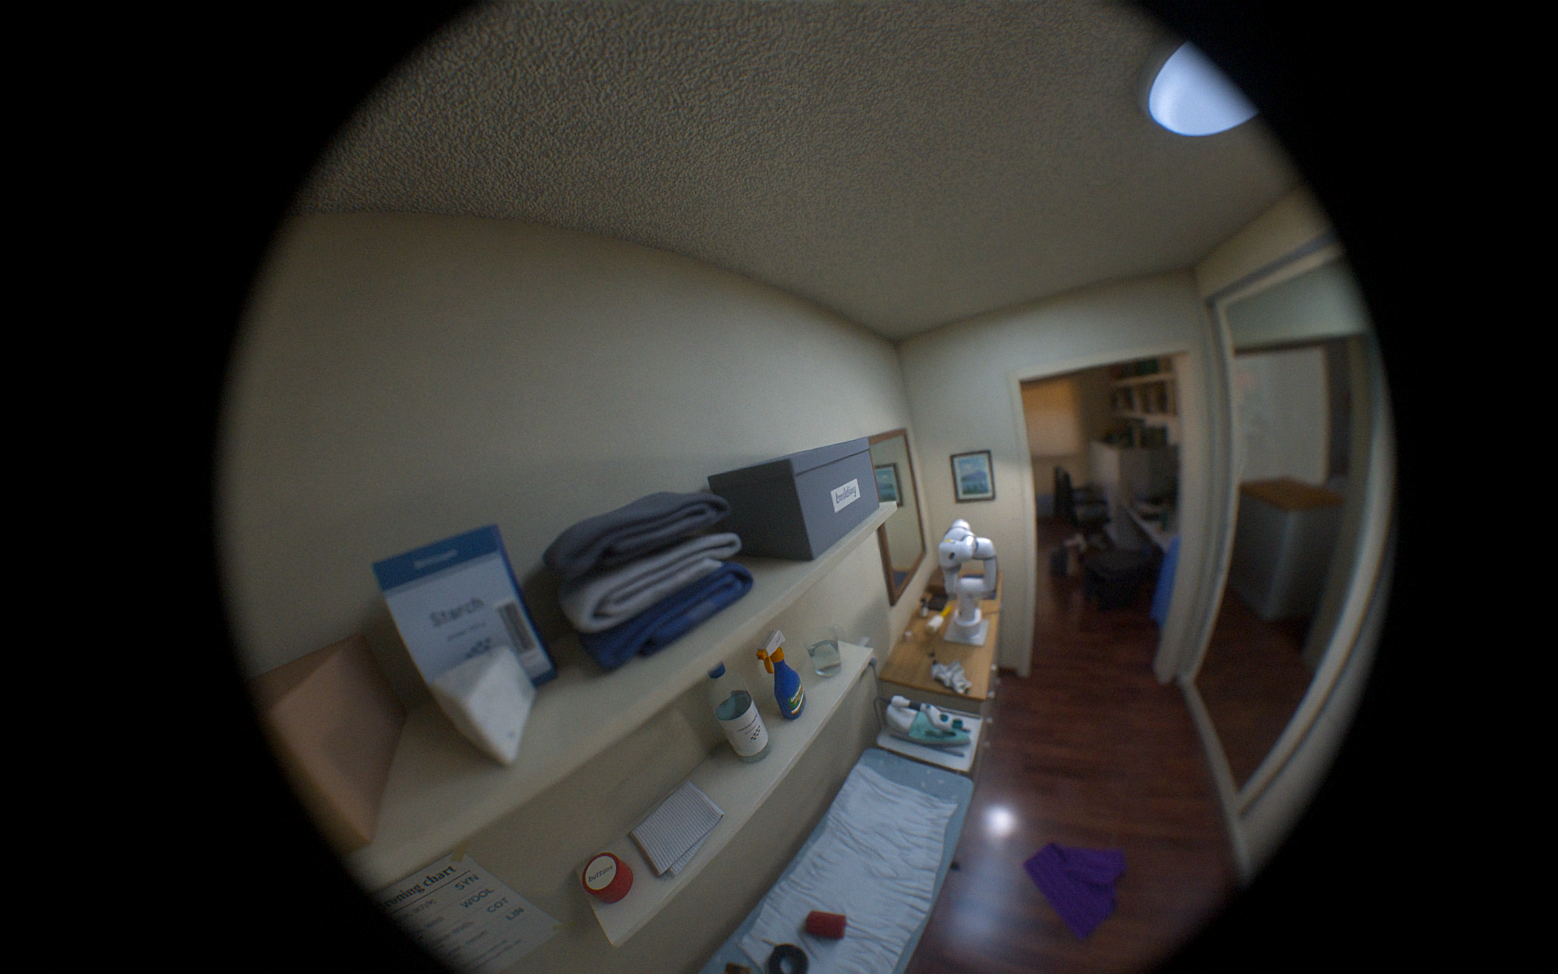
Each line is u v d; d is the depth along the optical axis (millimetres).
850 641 1000
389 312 179
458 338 262
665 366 545
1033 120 261
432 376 240
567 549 241
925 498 1855
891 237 659
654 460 519
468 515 280
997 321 1332
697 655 277
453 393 264
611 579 276
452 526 262
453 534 263
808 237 617
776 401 803
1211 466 828
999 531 1629
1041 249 717
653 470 517
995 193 476
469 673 161
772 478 467
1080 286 1005
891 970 221
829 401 1022
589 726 186
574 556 256
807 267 758
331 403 135
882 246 700
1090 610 1978
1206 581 890
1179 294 734
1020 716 1403
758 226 541
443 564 188
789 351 868
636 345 495
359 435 168
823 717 579
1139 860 411
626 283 473
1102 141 260
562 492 389
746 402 715
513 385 331
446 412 258
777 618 732
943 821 532
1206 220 356
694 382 599
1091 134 253
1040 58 146
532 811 247
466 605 200
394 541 201
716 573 377
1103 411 3113
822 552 490
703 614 338
